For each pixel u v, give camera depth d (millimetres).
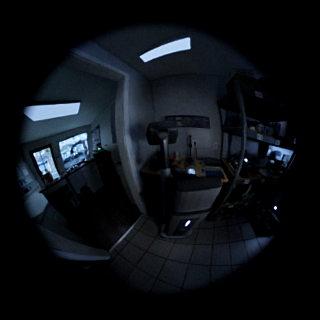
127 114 614
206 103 668
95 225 573
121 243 428
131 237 588
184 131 1023
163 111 1029
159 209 1199
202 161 942
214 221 589
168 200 421
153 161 758
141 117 844
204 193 213
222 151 819
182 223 302
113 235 532
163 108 1007
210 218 633
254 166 236
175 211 287
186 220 280
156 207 1140
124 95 493
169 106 955
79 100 454
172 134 308
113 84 623
